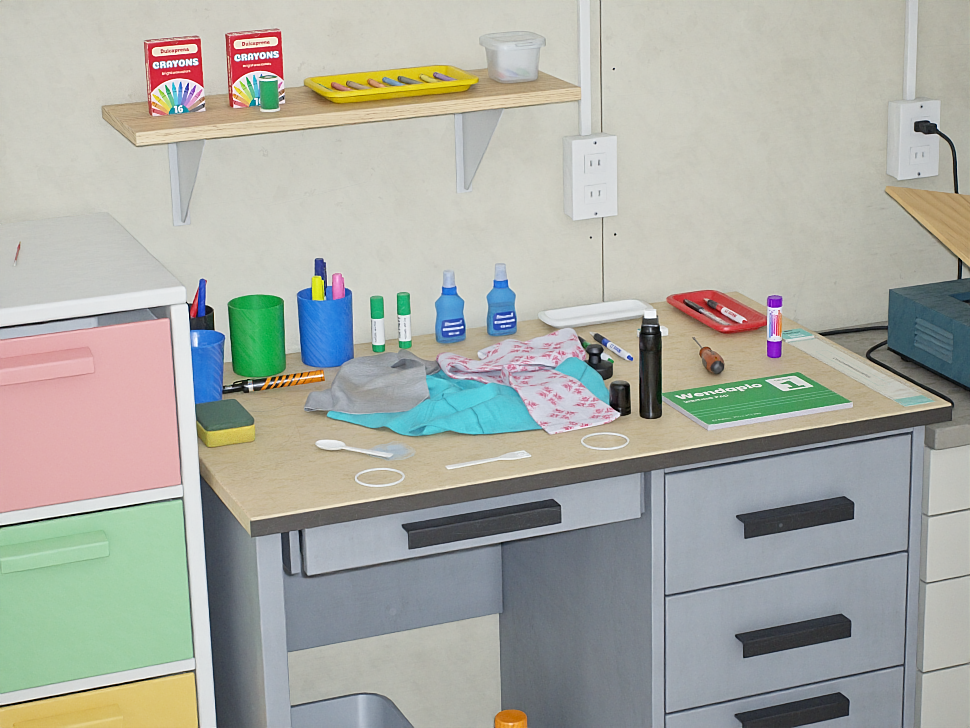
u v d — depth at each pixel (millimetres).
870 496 3006
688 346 3241
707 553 2935
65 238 2952
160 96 2988
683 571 2929
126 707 2836
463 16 3232
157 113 2992
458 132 3274
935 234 3254
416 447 2866
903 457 3008
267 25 3129
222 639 2977
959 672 3276
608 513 2863
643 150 3396
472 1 3230
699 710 2999
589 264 3415
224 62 3121
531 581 3322
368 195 3253
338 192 3235
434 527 2748
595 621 3112
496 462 2807
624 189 3402
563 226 3382
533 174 3340
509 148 3314
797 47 3445
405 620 3394
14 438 2687
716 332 3303
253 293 3229
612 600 3046
